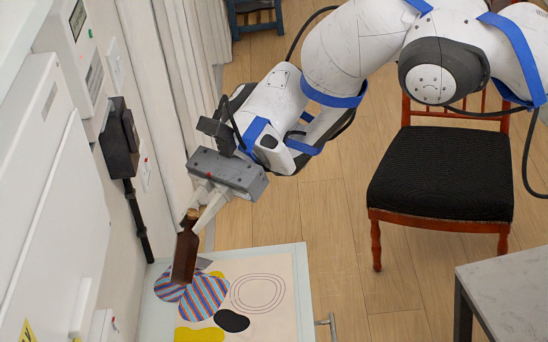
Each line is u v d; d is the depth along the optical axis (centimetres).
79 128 88.8
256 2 430.5
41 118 77.5
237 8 431.6
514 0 239.9
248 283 149.6
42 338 69.8
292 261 153.7
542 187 289.0
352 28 106.7
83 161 88.8
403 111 268.6
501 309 133.8
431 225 239.6
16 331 64.2
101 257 93.0
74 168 85.1
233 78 388.4
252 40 420.8
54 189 77.8
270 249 157.4
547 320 130.5
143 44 258.0
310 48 112.9
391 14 105.0
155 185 177.0
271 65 394.6
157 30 261.2
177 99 276.9
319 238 281.3
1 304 62.8
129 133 133.1
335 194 301.2
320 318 249.5
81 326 78.2
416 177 241.1
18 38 53.7
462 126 328.3
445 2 104.9
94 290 88.6
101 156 134.0
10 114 74.2
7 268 64.9
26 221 70.3
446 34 100.2
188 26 260.6
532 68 99.3
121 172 137.1
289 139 128.2
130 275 144.5
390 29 105.1
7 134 71.2
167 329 142.9
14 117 73.6
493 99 342.4
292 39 415.7
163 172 183.6
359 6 106.3
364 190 301.0
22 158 71.1
